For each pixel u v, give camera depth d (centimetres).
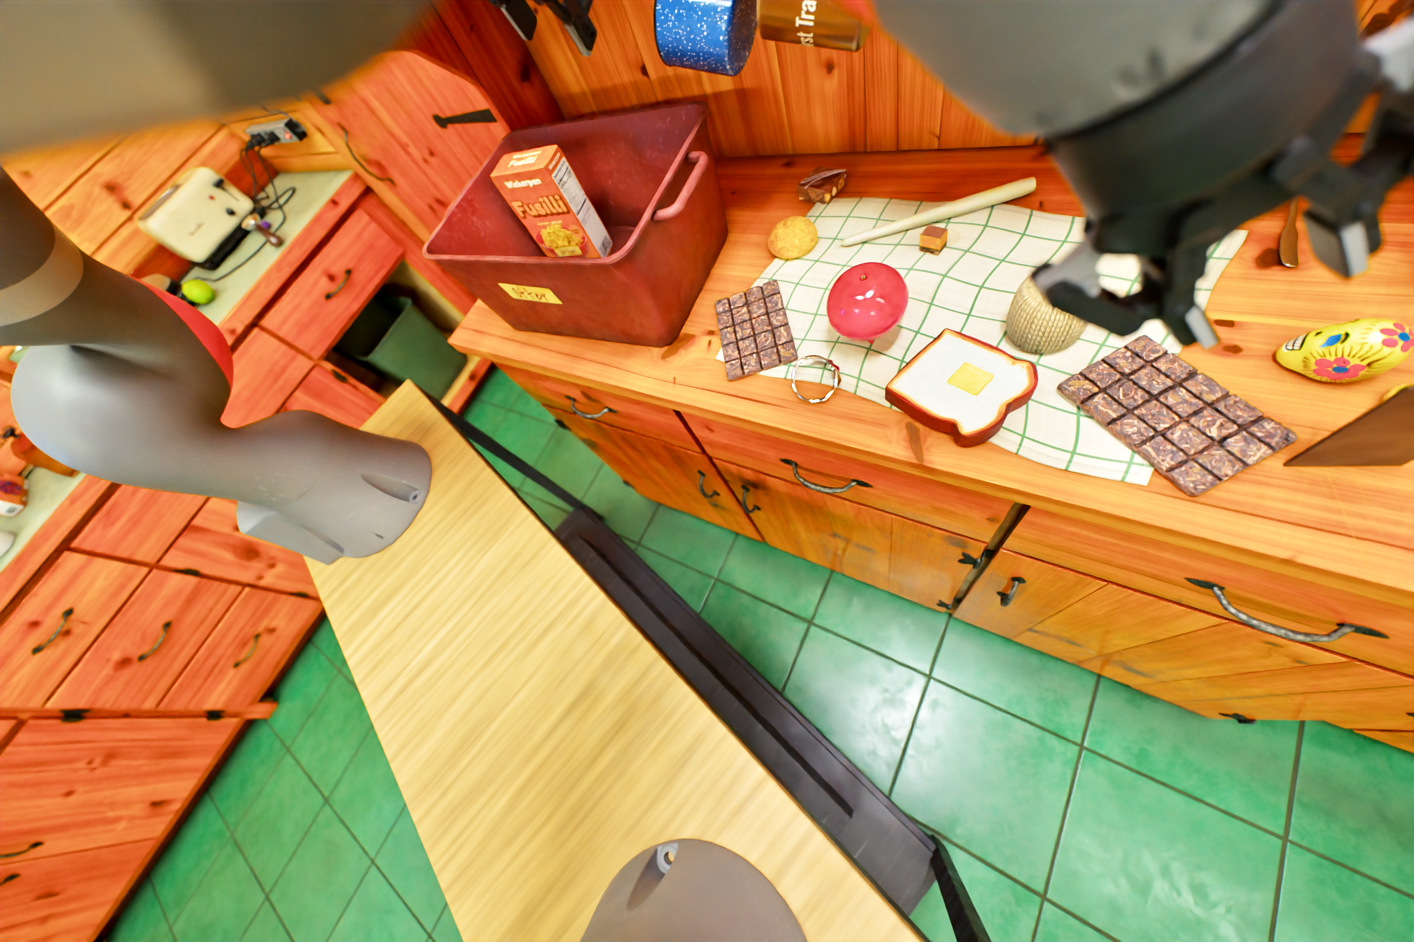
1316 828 89.7
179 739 166.7
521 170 74.9
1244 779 95.3
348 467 77.3
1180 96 14.7
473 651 69.6
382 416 102.6
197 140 170.2
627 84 86.3
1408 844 85.4
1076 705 108.7
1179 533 43.3
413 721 68.1
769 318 69.1
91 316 47.5
